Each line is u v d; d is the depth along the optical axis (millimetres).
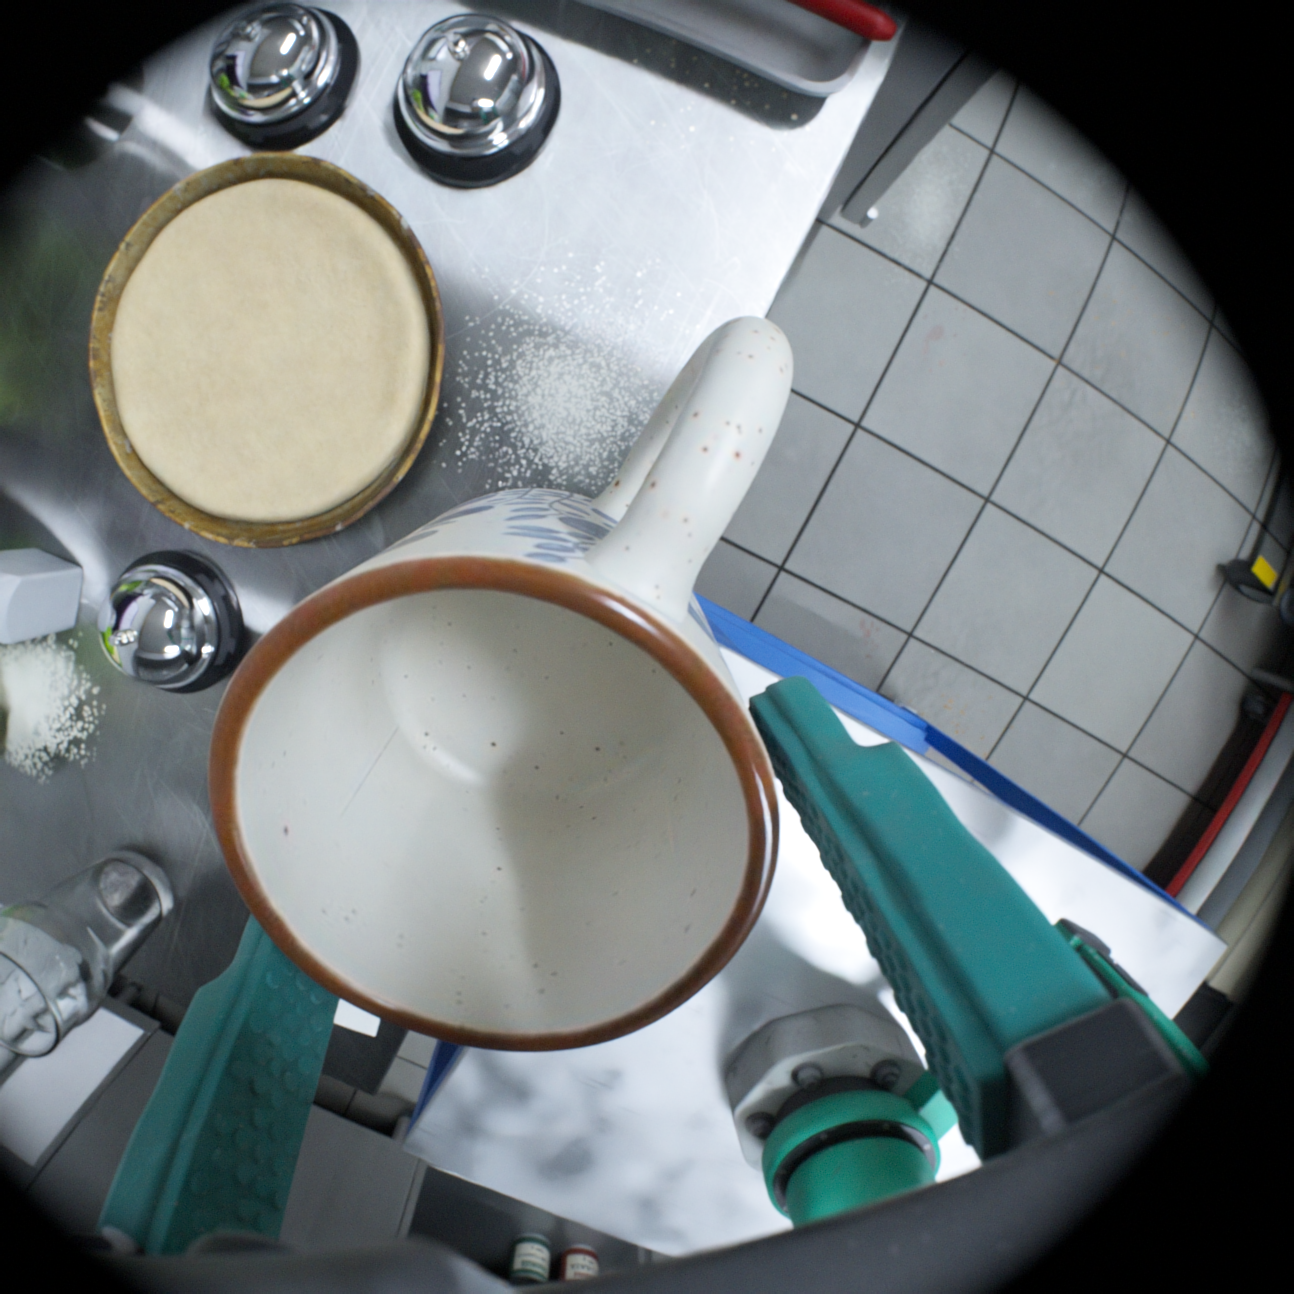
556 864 153
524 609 160
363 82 332
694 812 131
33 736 450
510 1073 564
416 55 287
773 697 107
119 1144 1163
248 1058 91
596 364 366
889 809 77
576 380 368
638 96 327
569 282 355
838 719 97
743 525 1245
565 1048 110
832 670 1095
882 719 1095
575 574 79
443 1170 1486
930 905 64
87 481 401
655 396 368
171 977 497
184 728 440
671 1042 544
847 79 295
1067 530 1201
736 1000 530
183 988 499
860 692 1102
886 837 74
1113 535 1195
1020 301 1103
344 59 315
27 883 486
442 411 377
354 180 331
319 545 402
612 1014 109
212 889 471
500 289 358
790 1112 486
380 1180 1369
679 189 339
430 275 342
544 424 376
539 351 366
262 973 102
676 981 105
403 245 350
